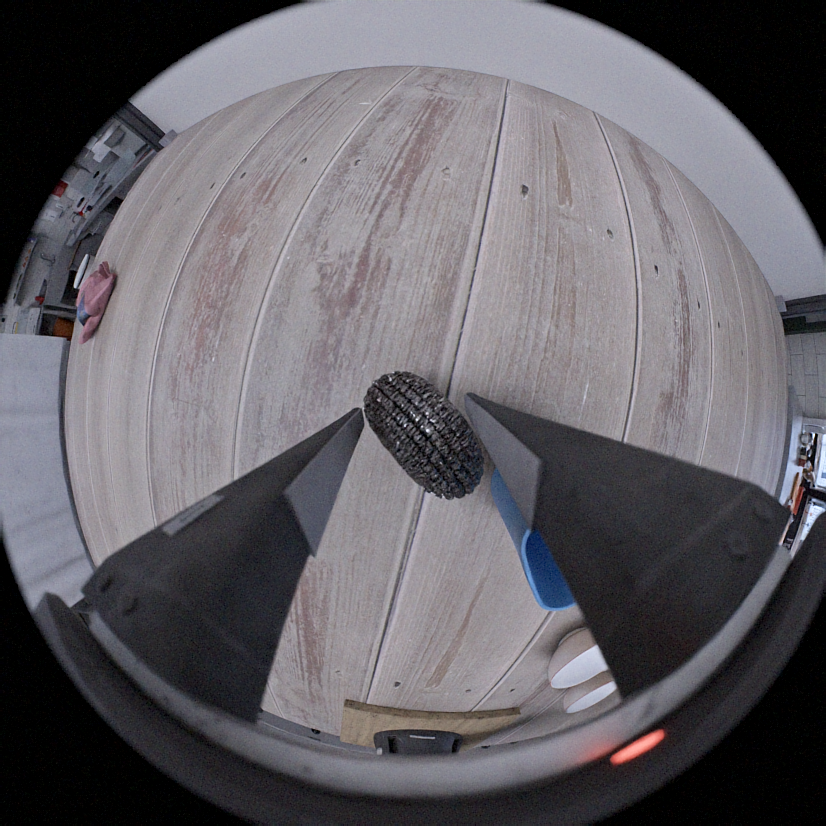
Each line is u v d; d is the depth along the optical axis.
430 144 0.159
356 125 0.154
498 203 0.167
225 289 0.173
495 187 0.165
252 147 0.151
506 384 0.181
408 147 0.160
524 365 0.180
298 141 0.154
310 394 0.182
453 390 0.181
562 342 0.178
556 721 0.241
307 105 0.143
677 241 0.163
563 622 0.202
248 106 0.130
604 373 0.180
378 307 0.176
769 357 0.171
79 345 0.169
